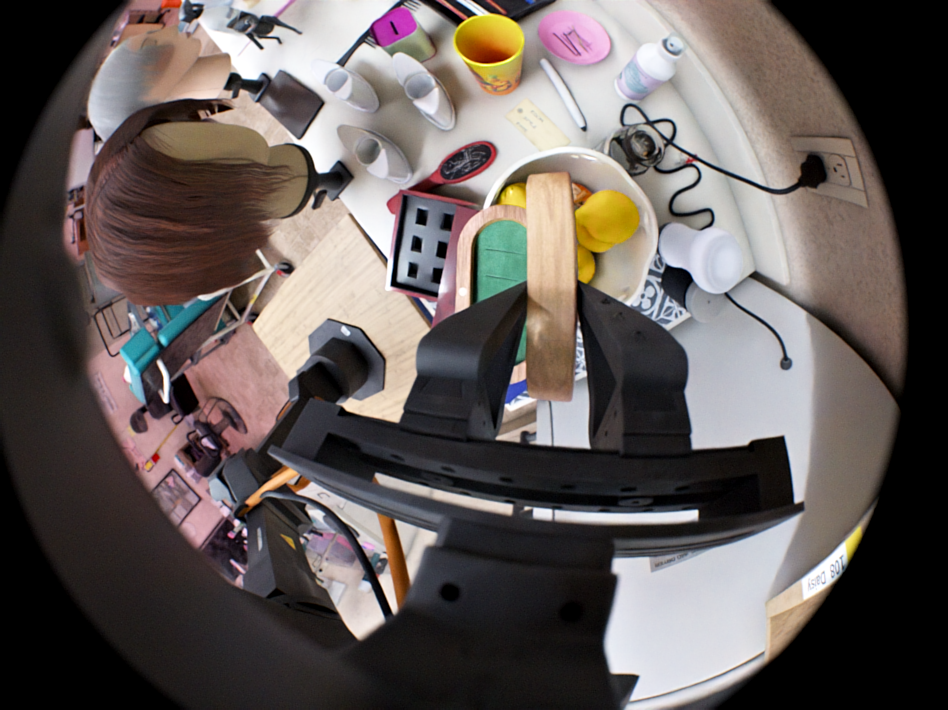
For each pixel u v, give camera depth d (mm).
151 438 2525
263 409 2457
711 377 286
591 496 67
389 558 94
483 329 86
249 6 242
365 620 858
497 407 107
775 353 206
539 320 120
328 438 77
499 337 92
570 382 119
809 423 110
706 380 291
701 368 312
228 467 187
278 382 2153
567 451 61
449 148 378
